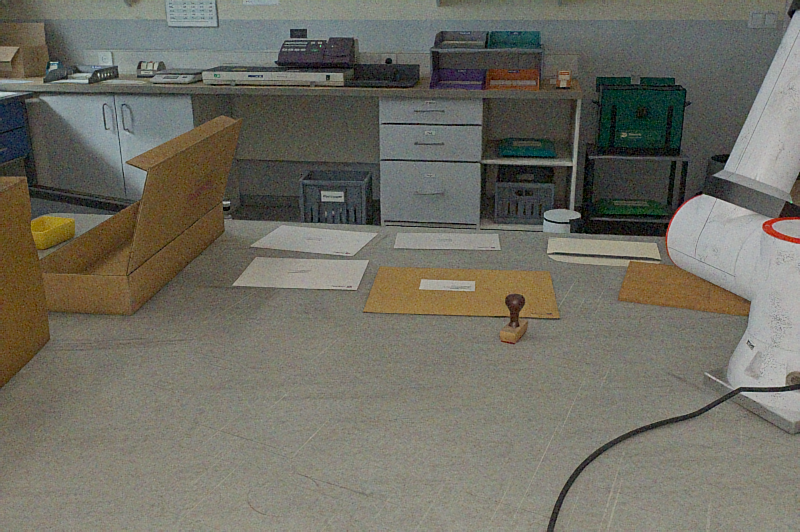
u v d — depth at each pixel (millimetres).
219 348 1225
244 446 966
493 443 969
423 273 1524
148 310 1369
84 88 4228
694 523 824
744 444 964
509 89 3947
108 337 1266
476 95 3923
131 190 4411
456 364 1169
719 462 928
